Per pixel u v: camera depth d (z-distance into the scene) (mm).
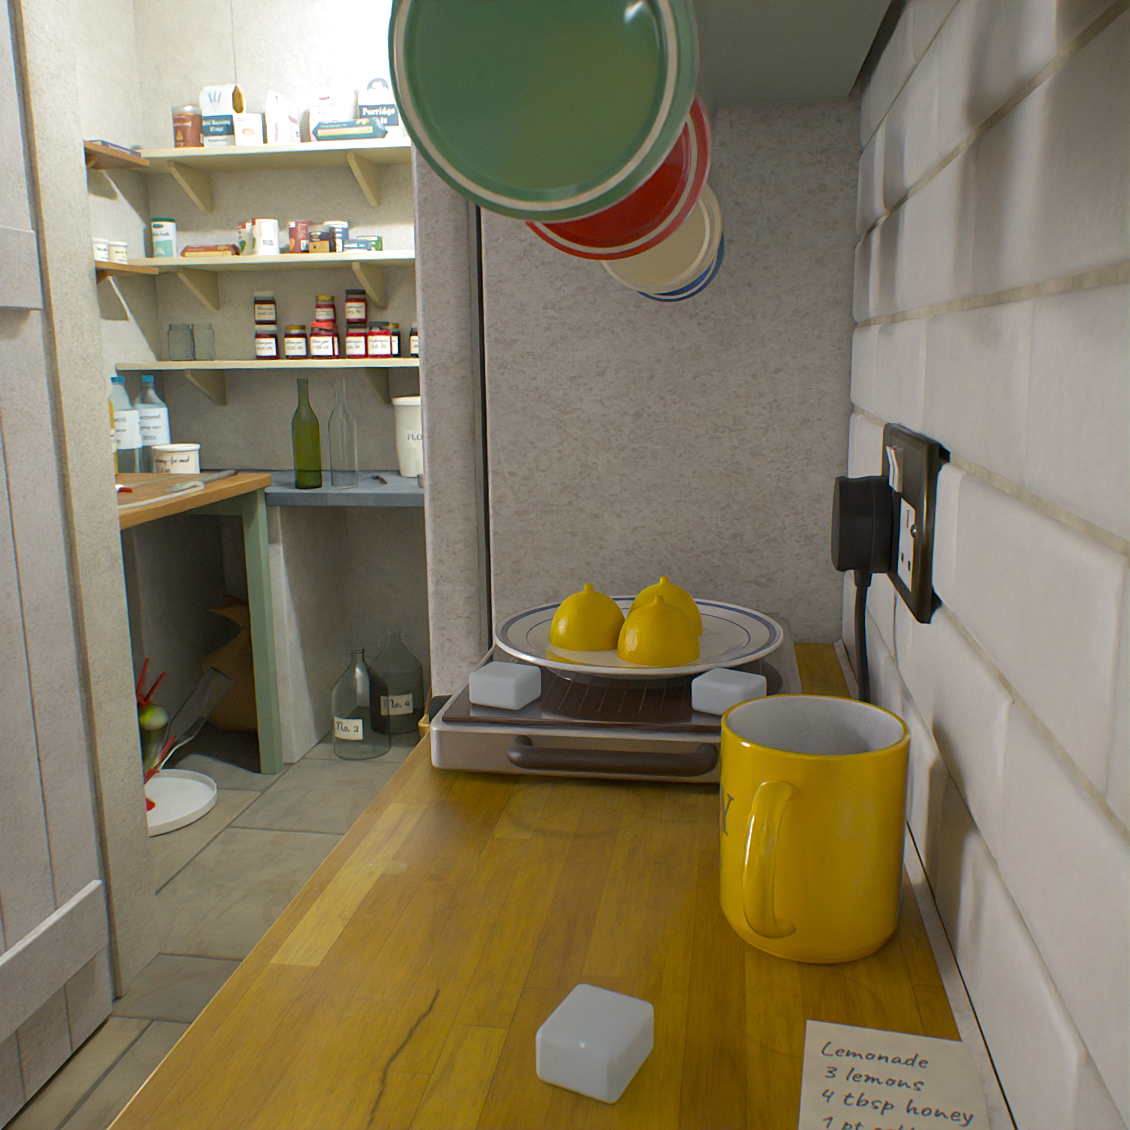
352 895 519
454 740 648
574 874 537
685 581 967
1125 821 259
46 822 1727
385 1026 418
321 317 3271
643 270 668
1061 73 321
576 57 268
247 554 2910
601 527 970
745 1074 387
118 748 1977
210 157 3084
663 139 275
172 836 2648
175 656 3277
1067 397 306
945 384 486
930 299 538
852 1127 359
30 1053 1695
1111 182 272
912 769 559
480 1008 428
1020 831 350
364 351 3276
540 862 550
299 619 3111
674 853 557
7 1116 1643
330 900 514
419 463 3164
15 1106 1661
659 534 963
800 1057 396
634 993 437
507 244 934
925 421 537
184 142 3072
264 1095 380
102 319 3148
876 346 745
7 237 1581
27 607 1670
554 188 284
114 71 3185
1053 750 329
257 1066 395
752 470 939
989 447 399
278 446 3478
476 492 993
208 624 3479
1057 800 311
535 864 548
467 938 479
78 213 1832
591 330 937
